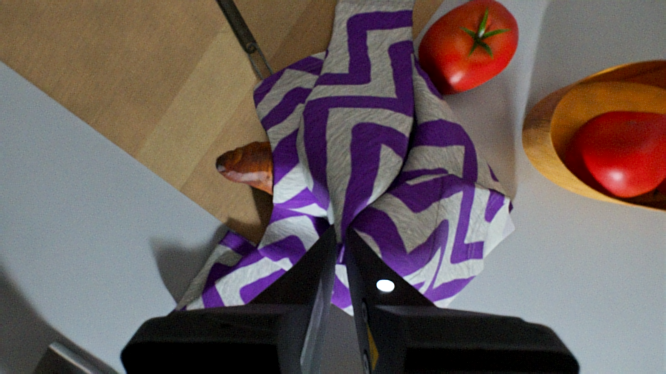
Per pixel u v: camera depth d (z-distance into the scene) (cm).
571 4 21.8
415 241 14.5
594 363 25.2
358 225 14.2
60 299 25.7
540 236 24.0
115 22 22.4
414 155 17.9
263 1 22.0
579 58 22.2
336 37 21.0
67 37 22.6
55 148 24.0
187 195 23.9
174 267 25.1
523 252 24.2
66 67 22.9
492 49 17.4
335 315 25.2
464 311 5.6
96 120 23.4
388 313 5.6
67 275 25.4
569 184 21.2
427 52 18.8
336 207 11.8
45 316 25.9
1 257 25.3
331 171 12.6
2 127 23.9
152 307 25.6
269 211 23.9
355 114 15.3
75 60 22.8
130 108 23.2
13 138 24.0
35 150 24.1
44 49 22.8
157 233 24.7
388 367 5.9
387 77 18.7
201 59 22.6
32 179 24.4
